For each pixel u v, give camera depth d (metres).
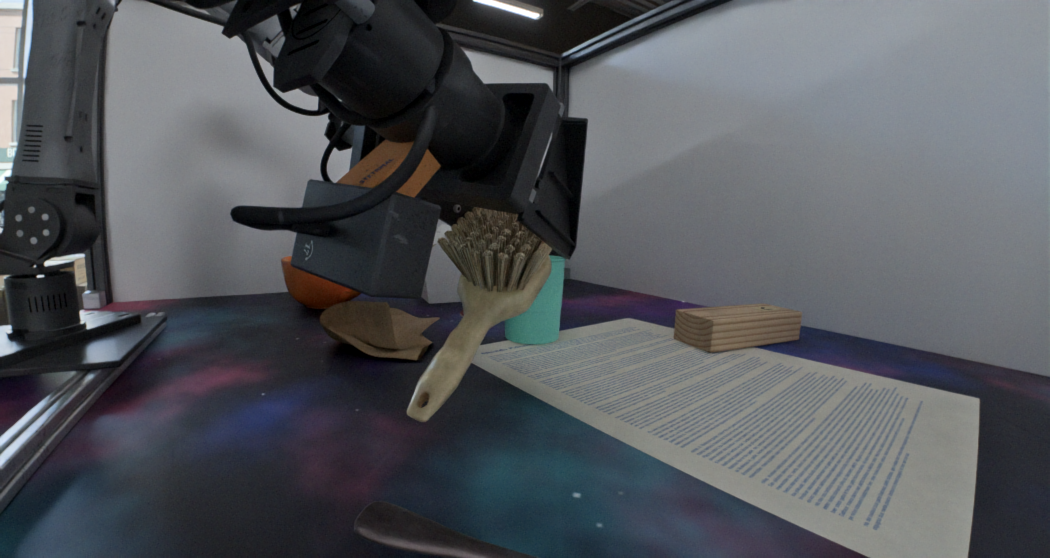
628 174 0.877
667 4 0.715
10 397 0.249
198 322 0.520
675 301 0.777
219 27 0.645
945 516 0.167
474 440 0.263
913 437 0.248
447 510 0.193
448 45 0.188
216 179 0.684
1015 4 0.330
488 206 0.239
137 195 0.618
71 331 0.316
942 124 0.416
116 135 0.586
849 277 0.528
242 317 0.560
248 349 0.421
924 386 0.338
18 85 2.525
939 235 0.431
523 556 0.137
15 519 0.139
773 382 0.364
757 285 0.649
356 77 0.160
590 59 0.949
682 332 0.495
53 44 0.270
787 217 0.600
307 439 0.251
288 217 0.156
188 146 0.652
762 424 0.283
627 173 0.879
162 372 0.338
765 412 0.302
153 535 0.151
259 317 0.565
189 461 0.211
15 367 0.248
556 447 0.257
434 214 0.194
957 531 0.156
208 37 0.638
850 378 0.368
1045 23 0.310
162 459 0.209
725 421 0.290
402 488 0.209
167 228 0.651
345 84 0.163
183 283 0.676
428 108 0.184
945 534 0.155
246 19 0.134
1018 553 0.134
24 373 0.249
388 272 0.178
